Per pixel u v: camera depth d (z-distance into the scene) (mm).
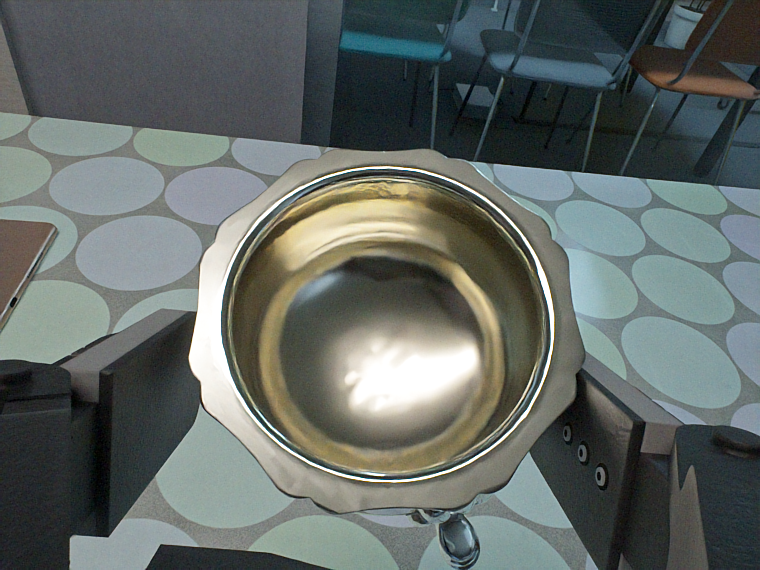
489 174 584
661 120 2882
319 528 286
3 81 642
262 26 631
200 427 318
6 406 53
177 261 415
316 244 123
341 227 122
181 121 702
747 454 59
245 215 95
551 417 83
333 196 107
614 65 3423
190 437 312
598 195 586
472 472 79
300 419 115
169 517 279
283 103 695
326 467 79
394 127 2372
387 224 123
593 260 498
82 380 67
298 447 80
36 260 388
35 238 401
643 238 537
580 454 82
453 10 1664
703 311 468
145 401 78
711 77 2027
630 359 412
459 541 111
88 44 632
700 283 497
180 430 96
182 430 97
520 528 303
